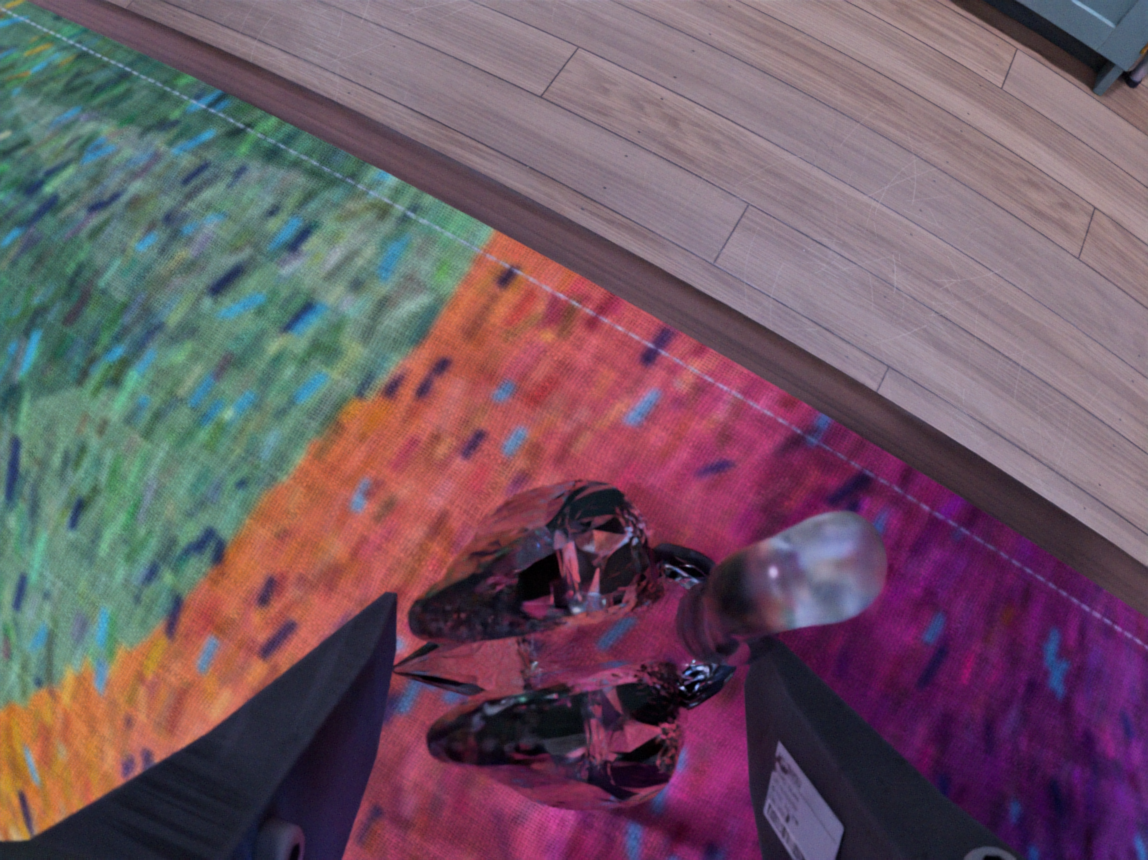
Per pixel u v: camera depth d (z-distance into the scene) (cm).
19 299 14.5
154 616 13.2
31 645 13.0
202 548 13.4
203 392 14.0
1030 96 118.8
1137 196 115.1
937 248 112.9
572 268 14.5
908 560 13.2
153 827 6.0
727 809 12.5
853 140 116.6
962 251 112.8
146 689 12.9
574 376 14.0
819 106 117.9
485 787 12.6
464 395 13.9
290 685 8.5
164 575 13.3
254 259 14.5
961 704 12.7
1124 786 12.3
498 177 115.7
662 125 117.2
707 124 117.2
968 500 13.5
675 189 115.0
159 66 15.5
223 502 13.6
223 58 15.7
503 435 13.8
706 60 119.7
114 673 13.0
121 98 15.4
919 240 113.2
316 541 13.4
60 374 14.1
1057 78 119.7
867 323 110.6
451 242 14.5
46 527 13.5
